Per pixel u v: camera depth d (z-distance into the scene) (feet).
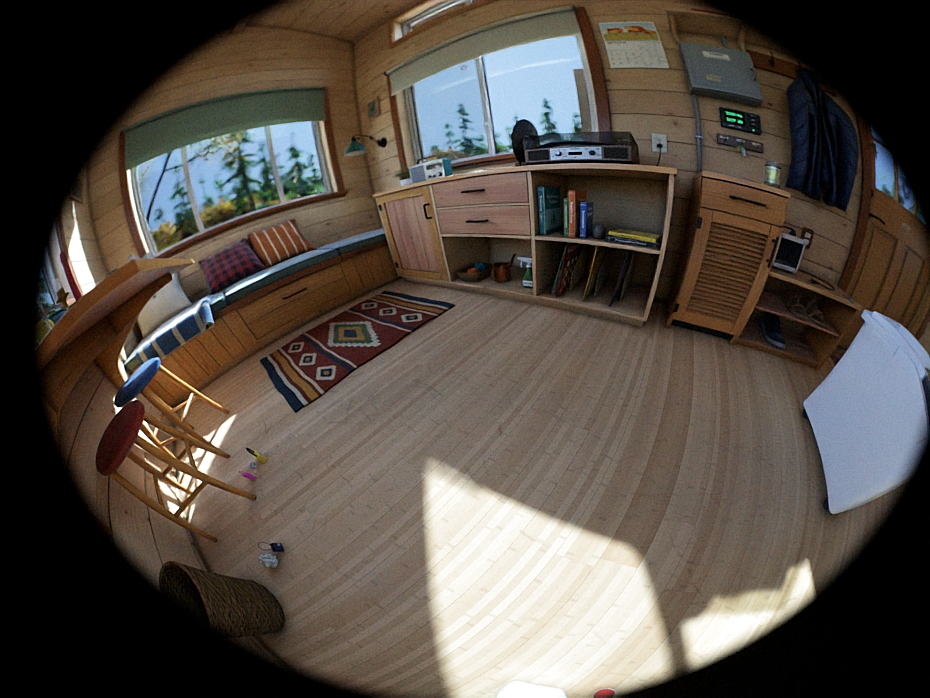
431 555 1.193
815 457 0.988
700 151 2.042
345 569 0.982
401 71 2.820
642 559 0.958
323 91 3.017
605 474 1.694
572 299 3.837
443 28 1.602
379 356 3.409
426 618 0.670
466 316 4.185
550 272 4.229
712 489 1.289
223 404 2.557
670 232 3.269
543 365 2.975
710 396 2.162
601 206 3.626
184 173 1.929
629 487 1.542
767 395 1.925
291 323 4.186
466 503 1.605
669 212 2.153
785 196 1.238
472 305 4.522
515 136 2.645
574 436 2.079
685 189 2.657
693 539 0.962
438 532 1.376
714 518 1.050
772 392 1.933
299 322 4.488
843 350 1.960
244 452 1.883
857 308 1.084
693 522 1.096
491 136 3.879
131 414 0.623
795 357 2.184
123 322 0.824
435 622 0.642
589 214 2.940
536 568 1.065
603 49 1.351
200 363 2.707
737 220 1.857
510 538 1.313
